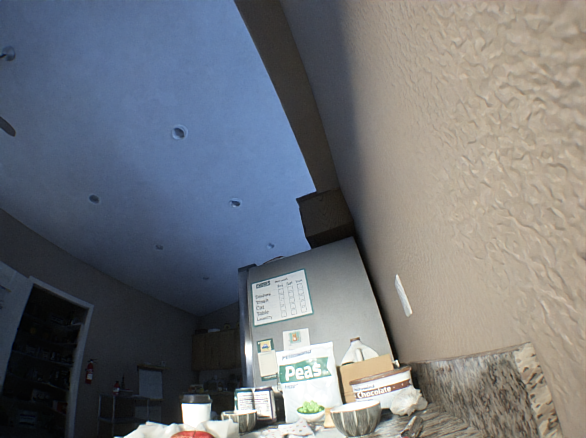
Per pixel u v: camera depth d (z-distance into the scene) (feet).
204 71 5.382
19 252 5.744
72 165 5.718
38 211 6.156
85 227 7.565
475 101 0.378
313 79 2.571
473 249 0.595
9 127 2.764
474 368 0.566
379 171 1.451
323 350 1.998
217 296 14.566
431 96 0.543
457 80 0.403
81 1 2.812
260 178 8.782
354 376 1.873
